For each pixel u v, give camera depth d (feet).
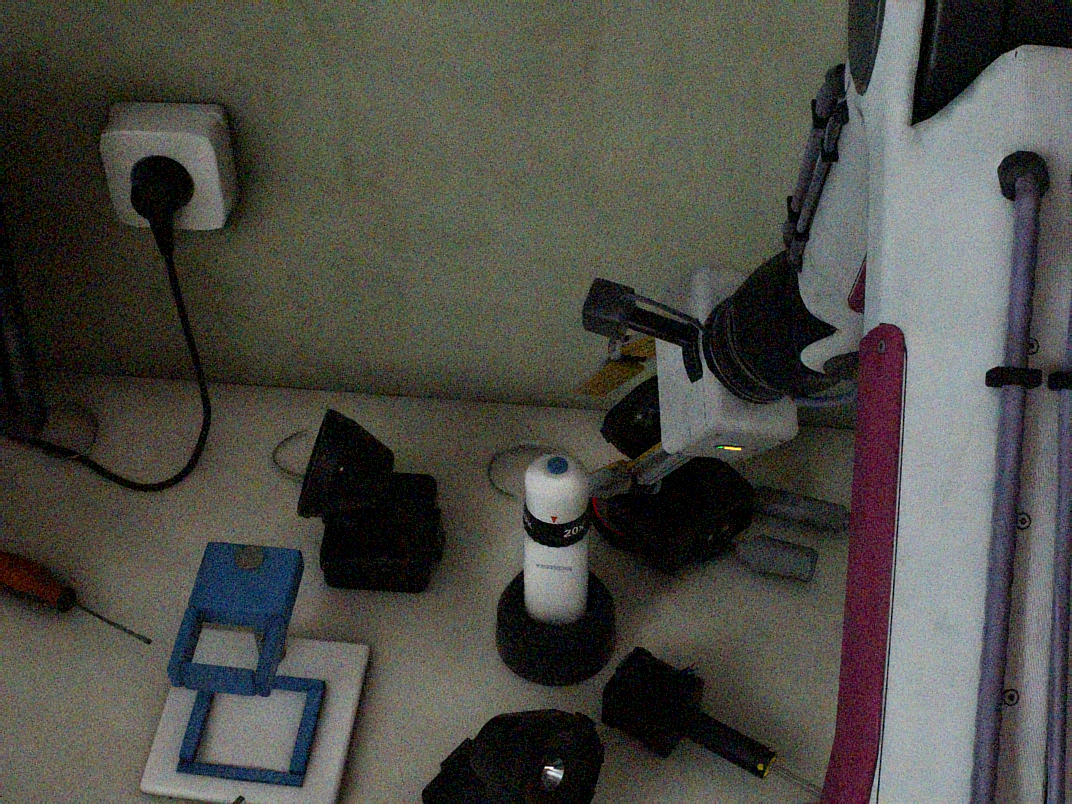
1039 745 1.127
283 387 3.735
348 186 3.252
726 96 2.974
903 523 1.208
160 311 3.592
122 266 3.498
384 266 3.409
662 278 3.340
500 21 2.909
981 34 1.180
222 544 2.899
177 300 3.307
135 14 2.981
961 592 1.158
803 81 2.926
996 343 1.159
